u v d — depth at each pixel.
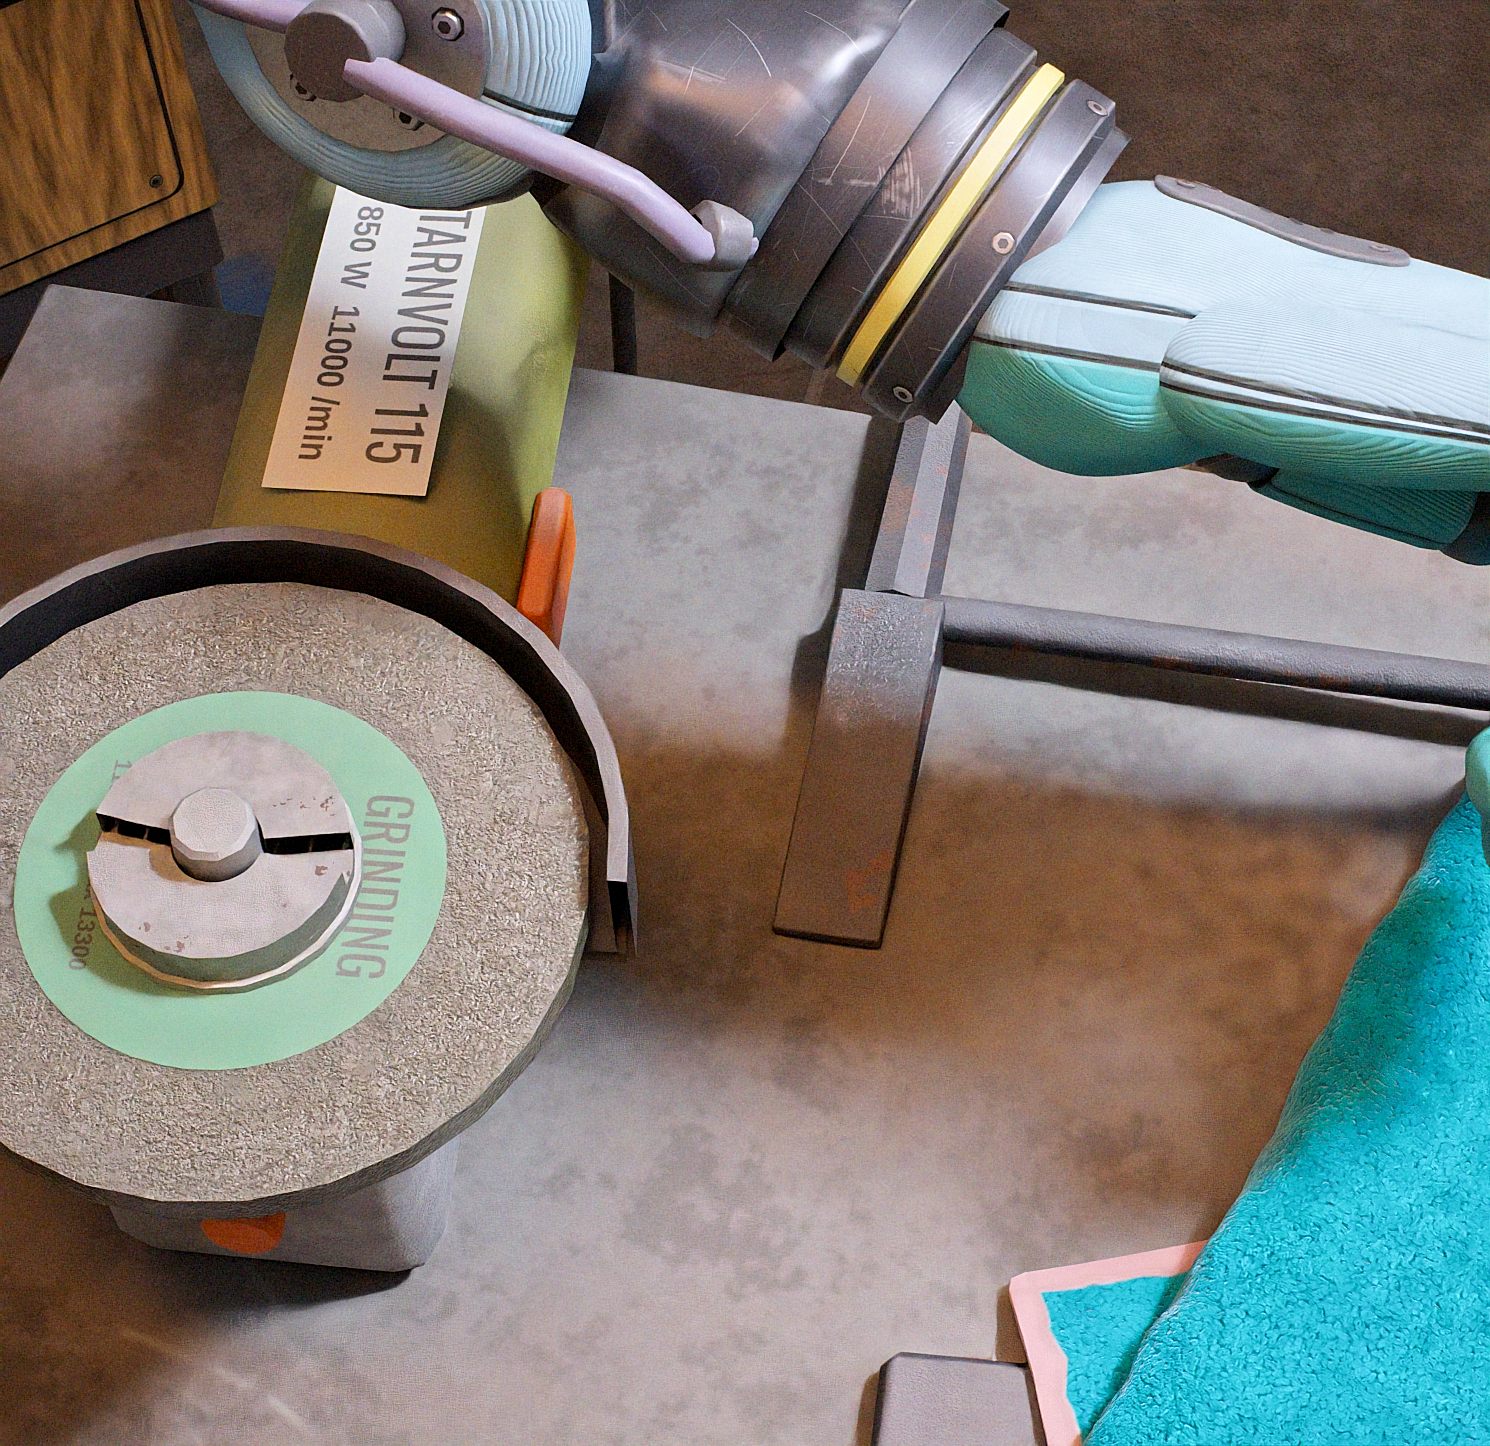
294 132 0.495
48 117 1.104
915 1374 0.545
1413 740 0.629
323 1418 0.547
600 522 0.657
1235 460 0.527
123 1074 0.492
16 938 0.505
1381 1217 0.552
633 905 0.520
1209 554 0.654
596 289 1.827
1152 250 0.484
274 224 1.856
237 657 0.537
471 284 0.616
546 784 0.523
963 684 0.635
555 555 0.604
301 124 0.492
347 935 0.507
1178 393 0.479
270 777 0.512
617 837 0.510
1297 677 0.622
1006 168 0.483
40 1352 0.552
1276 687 0.636
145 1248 0.564
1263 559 0.653
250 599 0.544
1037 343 0.482
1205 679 0.637
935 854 0.613
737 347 1.803
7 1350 0.552
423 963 0.504
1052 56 1.937
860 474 0.665
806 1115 0.582
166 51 1.116
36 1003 0.499
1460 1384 0.532
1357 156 1.893
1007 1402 0.542
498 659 0.545
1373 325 0.477
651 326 1.811
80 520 0.657
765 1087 0.585
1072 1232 0.569
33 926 0.506
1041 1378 0.542
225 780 0.511
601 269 1.836
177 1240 0.552
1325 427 0.473
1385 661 0.619
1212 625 0.644
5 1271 0.561
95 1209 0.568
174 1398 0.548
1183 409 0.480
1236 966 0.600
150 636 0.539
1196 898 0.608
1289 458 0.479
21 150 1.106
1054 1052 0.590
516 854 0.516
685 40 0.476
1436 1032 0.584
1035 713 0.632
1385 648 0.641
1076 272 0.480
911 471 0.643
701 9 0.482
